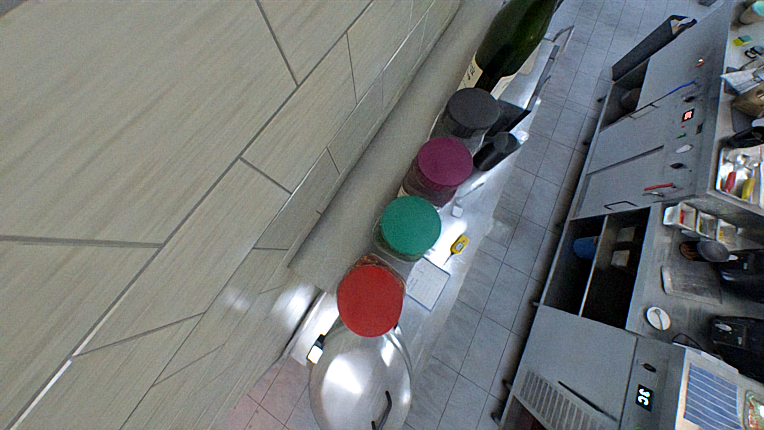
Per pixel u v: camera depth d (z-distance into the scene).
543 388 1.181
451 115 0.228
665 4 2.594
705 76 1.238
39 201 0.081
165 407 0.238
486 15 0.523
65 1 0.065
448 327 1.606
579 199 1.705
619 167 1.511
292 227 0.301
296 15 0.139
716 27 1.348
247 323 0.330
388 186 0.392
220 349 0.290
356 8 0.188
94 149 0.087
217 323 0.248
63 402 0.129
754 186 0.944
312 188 0.295
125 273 0.124
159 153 0.109
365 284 0.178
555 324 1.299
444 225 0.940
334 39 0.183
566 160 1.997
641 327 0.936
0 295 0.084
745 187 0.933
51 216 0.086
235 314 0.278
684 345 0.871
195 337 0.222
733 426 0.700
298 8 0.138
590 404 0.911
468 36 0.503
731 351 0.845
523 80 0.809
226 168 0.150
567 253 1.582
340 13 0.174
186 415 0.299
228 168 0.153
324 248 0.361
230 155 0.148
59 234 0.090
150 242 0.129
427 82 0.464
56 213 0.087
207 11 0.097
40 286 0.093
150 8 0.082
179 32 0.092
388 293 0.176
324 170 0.301
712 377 0.745
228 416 1.477
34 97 0.069
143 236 0.123
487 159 0.918
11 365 0.098
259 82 0.140
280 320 0.506
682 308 0.954
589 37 2.463
